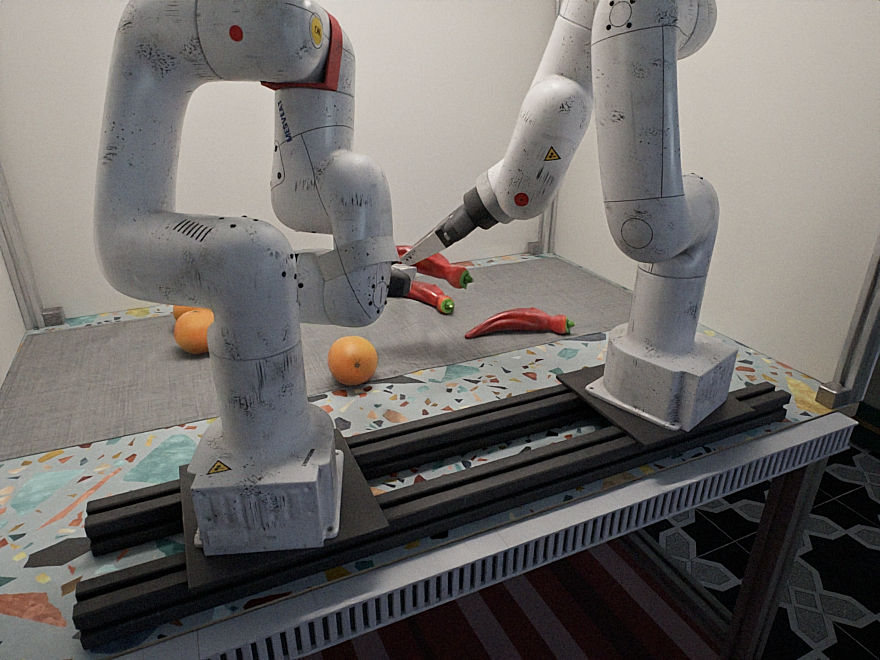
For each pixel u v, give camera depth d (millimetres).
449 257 1399
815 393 866
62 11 936
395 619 567
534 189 714
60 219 1043
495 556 599
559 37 670
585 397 767
